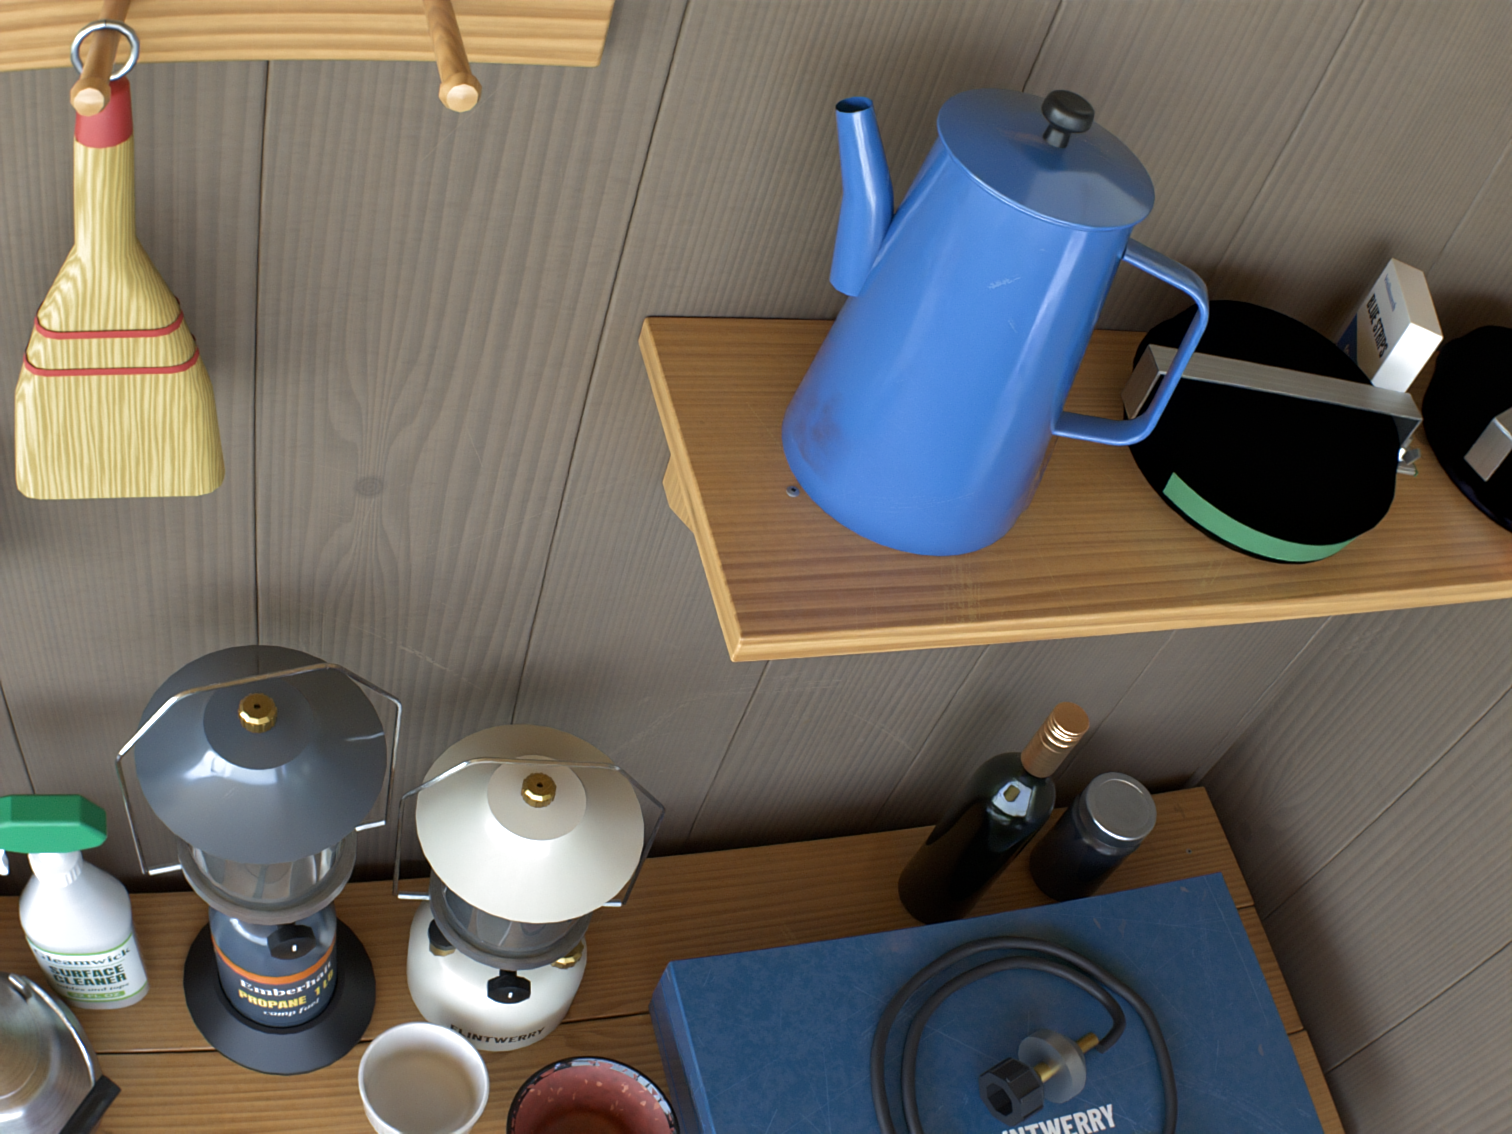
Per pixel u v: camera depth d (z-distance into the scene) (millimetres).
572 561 951
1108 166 614
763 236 767
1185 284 637
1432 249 905
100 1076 914
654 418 861
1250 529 758
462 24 596
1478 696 1144
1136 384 778
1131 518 783
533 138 679
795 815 1338
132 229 573
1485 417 849
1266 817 1429
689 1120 1085
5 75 561
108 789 1035
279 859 788
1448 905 1170
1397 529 842
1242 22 715
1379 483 754
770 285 797
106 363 614
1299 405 773
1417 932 1207
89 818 869
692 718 1150
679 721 1149
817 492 725
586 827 948
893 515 708
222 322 717
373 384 781
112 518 808
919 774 1334
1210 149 788
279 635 937
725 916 1266
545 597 975
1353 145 808
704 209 742
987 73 711
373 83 629
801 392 737
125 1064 1030
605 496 907
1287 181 822
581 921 1052
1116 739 1387
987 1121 1081
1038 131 614
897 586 707
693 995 1099
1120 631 748
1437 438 892
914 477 691
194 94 605
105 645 898
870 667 1154
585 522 922
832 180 746
